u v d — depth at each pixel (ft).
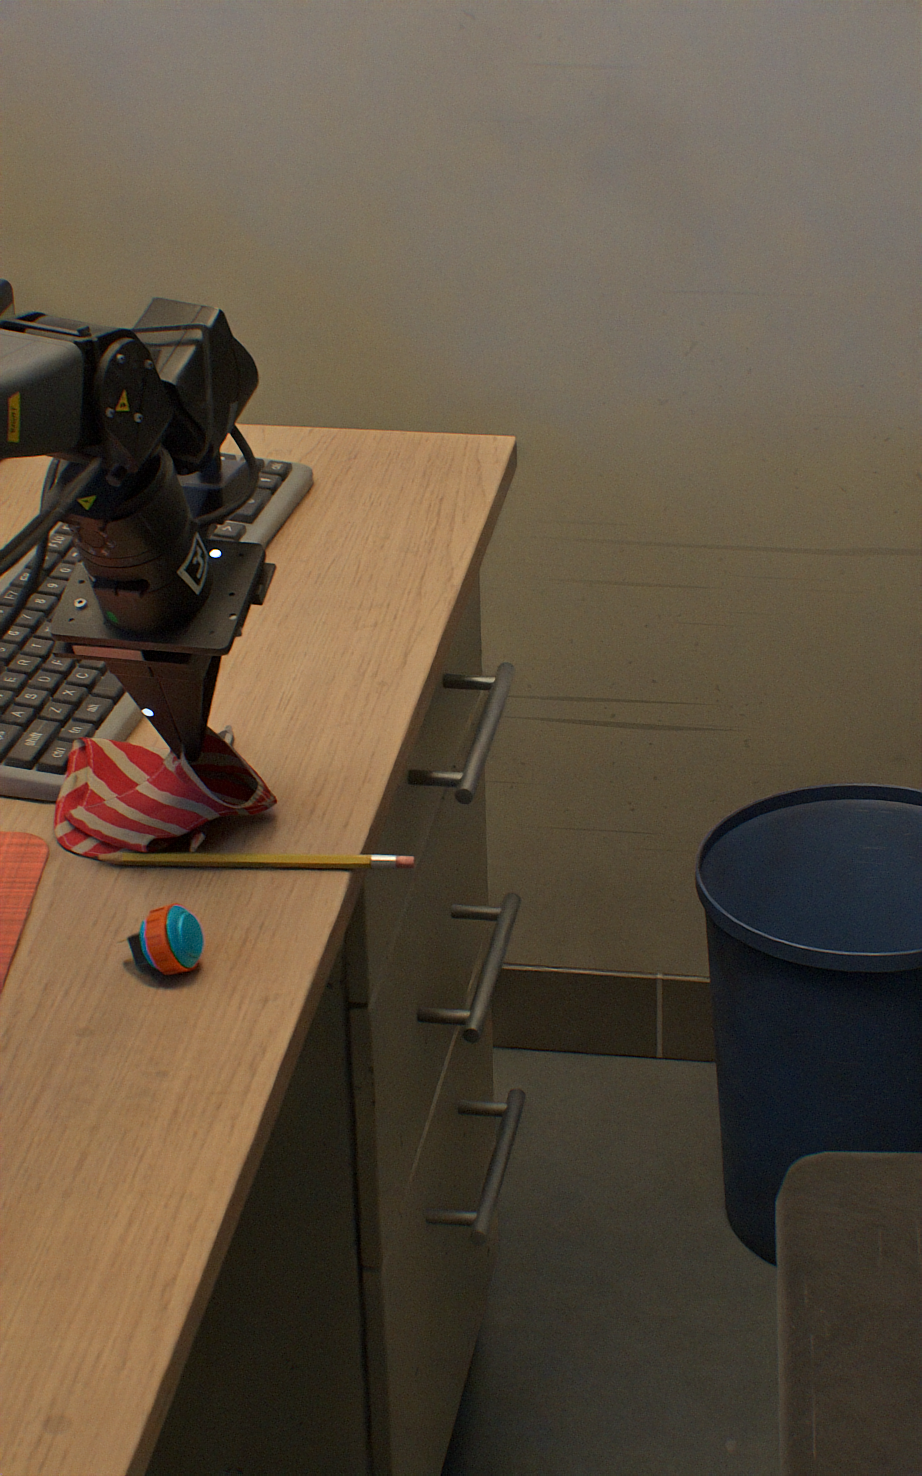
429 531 7.754
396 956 7.505
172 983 6.234
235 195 9.366
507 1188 9.863
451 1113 8.324
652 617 9.742
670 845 10.067
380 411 9.588
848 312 9.239
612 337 9.379
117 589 6.250
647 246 9.245
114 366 5.917
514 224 9.276
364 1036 7.281
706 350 9.353
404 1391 7.902
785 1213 7.141
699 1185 9.850
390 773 6.863
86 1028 6.120
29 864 6.580
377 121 9.206
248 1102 5.917
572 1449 8.912
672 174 9.142
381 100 9.177
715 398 9.412
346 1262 7.550
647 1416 9.013
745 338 9.319
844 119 8.999
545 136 9.150
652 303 9.316
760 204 9.141
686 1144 10.018
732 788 9.949
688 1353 9.224
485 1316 9.379
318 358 9.545
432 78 9.127
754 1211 9.492
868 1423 6.513
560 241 9.277
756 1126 9.330
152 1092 5.949
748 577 9.639
